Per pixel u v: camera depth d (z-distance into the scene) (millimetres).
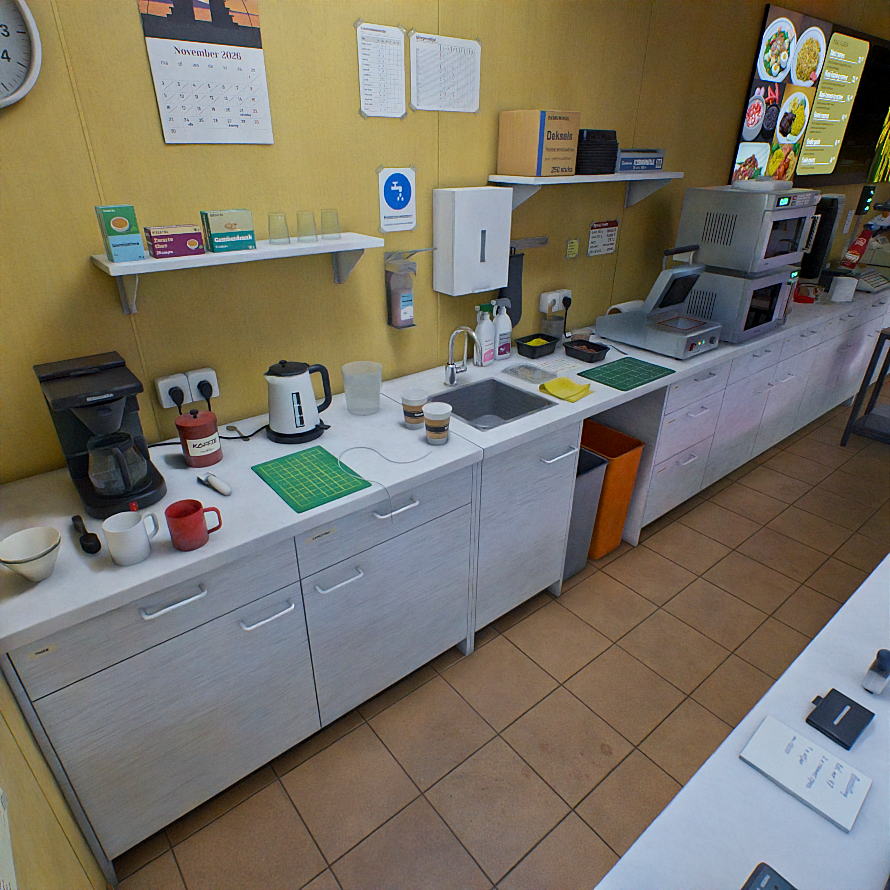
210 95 1535
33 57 1267
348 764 1812
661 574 2628
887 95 4159
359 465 1668
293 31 1608
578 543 2523
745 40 2918
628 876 736
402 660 1946
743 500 3183
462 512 1856
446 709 1991
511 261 2403
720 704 2018
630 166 2500
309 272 1899
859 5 3502
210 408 1792
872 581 1240
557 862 1569
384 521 1646
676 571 2647
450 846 1603
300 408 1754
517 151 2096
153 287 1622
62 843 1099
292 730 1726
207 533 1338
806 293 3565
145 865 1556
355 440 1809
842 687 996
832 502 3172
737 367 2789
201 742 1518
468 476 1809
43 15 1282
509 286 2449
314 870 1547
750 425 3181
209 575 1346
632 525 2783
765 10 2921
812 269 4059
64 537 1354
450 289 2165
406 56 1838
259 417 1954
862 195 3769
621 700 2029
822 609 2437
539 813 1684
